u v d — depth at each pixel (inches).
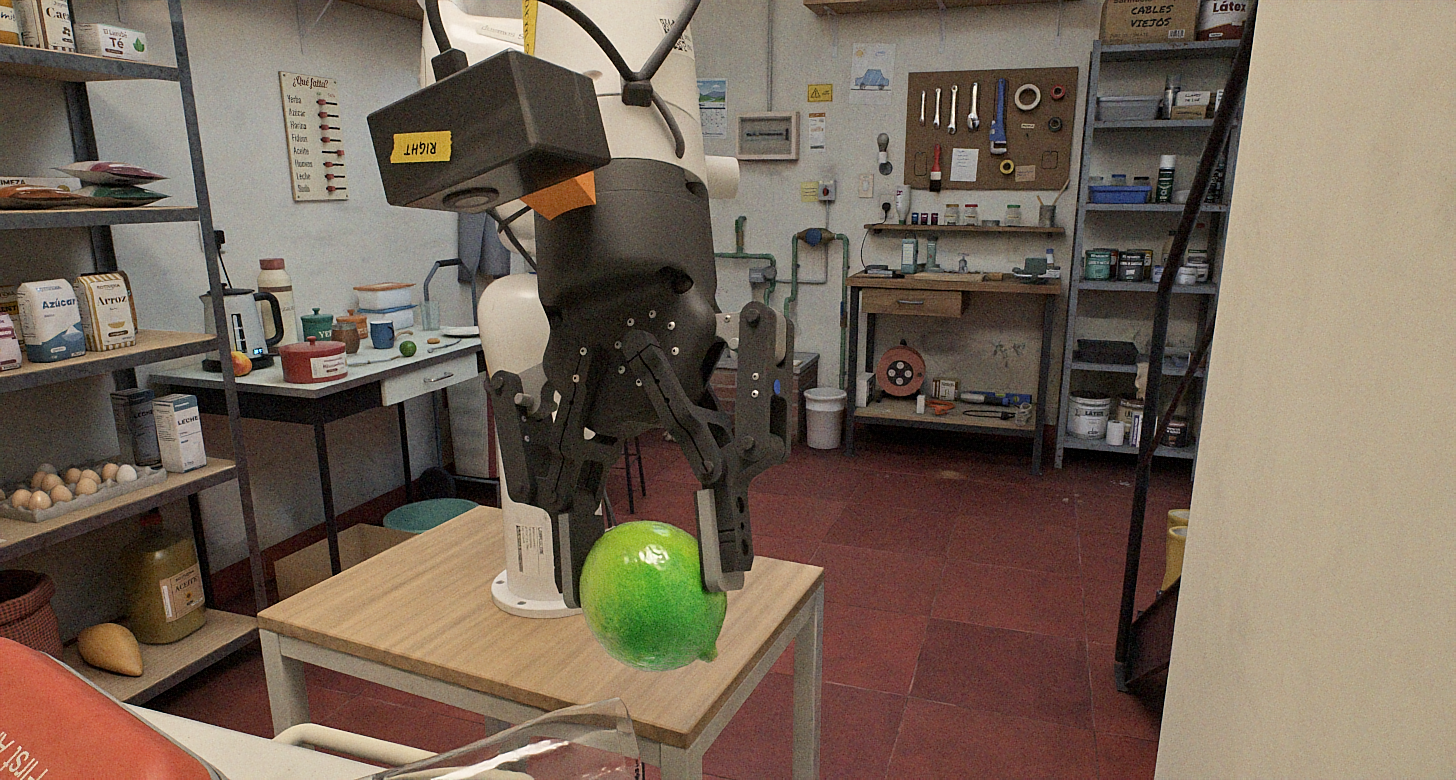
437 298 141.94
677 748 25.89
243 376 94.95
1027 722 84.71
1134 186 147.74
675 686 27.90
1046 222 161.08
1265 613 17.76
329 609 32.85
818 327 183.89
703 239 14.08
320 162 116.32
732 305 188.79
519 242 30.80
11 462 84.19
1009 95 161.42
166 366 98.48
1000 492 147.99
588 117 12.00
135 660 84.95
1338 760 13.28
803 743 37.86
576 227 13.36
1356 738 12.67
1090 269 153.61
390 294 123.34
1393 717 11.52
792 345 13.50
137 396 89.01
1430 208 11.70
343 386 92.85
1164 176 146.78
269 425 112.50
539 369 14.96
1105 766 78.34
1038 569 118.41
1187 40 140.76
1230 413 22.34
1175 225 158.48
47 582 77.82
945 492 147.90
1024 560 121.23
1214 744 21.11
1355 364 13.95
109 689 82.59
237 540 109.27
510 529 32.52
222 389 94.89
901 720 85.03
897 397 176.03
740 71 176.67
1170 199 147.71
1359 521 13.24
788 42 172.41
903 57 166.39
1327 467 14.84
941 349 176.88
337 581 35.15
